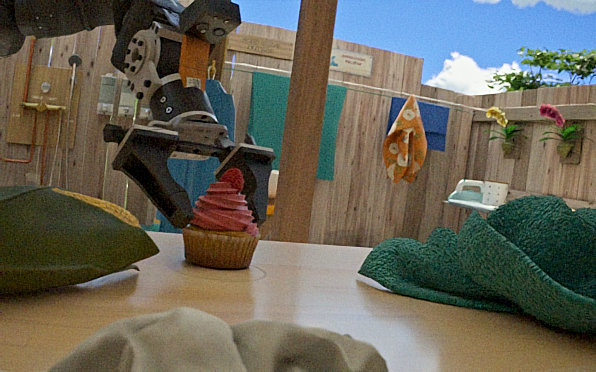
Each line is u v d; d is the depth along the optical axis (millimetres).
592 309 293
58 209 273
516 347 294
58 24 653
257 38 3117
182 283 351
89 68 2851
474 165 3545
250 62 3136
